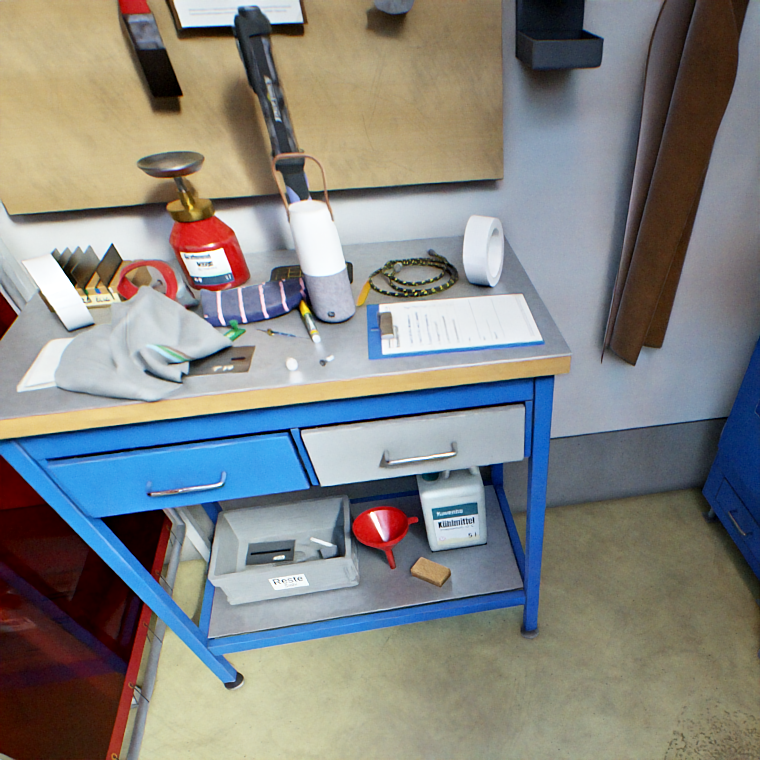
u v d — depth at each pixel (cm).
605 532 190.4
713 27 92.4
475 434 98.3
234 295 97.1
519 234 122.1
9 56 83.0
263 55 80.0
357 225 114.4
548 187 115.7
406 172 105.7
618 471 189.8
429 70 94.4
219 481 92.4
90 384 78.1
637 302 132.1
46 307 98.3
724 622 166.8
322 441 93.0
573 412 165.4
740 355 160.5
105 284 94.9
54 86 86.7
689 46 96.2
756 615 168.4
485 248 94.3
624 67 101.9
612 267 132.2
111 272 97.7
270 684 153.9
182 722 146.9
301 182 93.4
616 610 169.6
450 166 106.4
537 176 113.6
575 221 122.2
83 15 81.2
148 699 125.5
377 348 87.7
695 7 93.3
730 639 163.0
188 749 142.3
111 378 77.1
